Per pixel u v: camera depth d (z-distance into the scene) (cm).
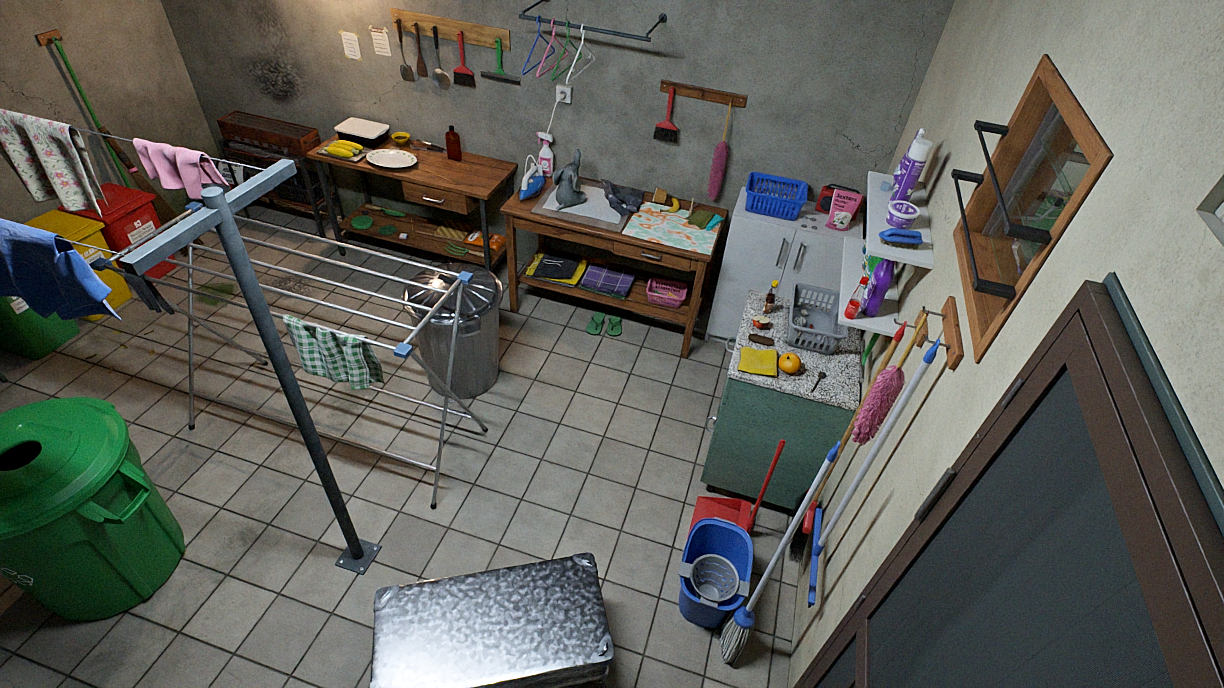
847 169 334.6
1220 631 60.5
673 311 380.9
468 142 393.0
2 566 212.0
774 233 332.5
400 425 327.9
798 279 345.9
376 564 271.7
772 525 301.7
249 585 260.7
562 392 354.2
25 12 327.6
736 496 312.2
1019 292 131.6
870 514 198.5
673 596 271.8
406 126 398.9
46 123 188.6
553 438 329.7
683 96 335.5
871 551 187.6
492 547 281.8
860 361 248.9
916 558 142.9
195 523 278.9
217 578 261.7
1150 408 80.2
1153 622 68.9
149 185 394.3
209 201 153.7
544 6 327.0
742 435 276.4
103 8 362.8
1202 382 76.3
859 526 207.3
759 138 337.9
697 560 254.3
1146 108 103.9
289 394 200.6
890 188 236.7
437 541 281.8
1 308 315.6
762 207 341.5
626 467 319.8
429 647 215.6
